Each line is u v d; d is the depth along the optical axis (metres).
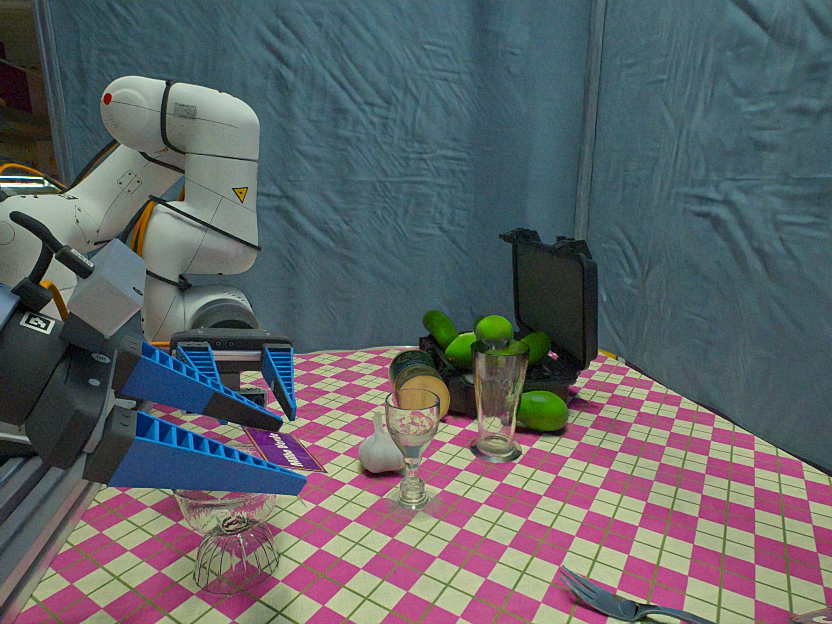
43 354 0.275
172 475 0.288
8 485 0.533
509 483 0.612
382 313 1.116
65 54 0.880
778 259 0.685
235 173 0.573
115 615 0.422
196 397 0.381
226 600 0.438
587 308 0.754
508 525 0.536
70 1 0.863
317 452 0.682
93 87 0.897
